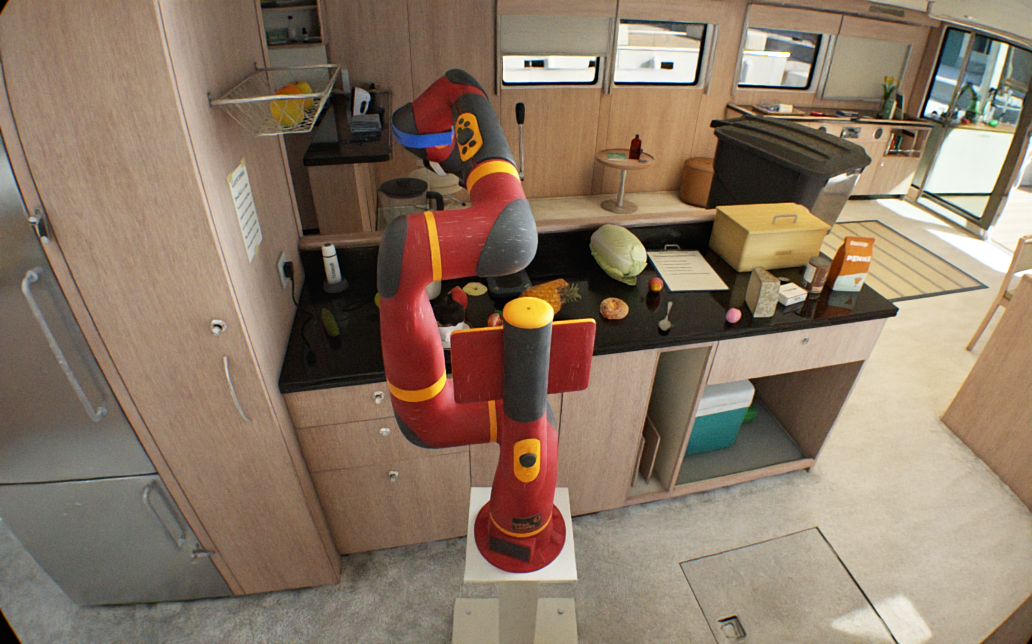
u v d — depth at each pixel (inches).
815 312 66.39
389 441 61.02
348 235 70.38
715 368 66.55
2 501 48.18
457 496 69.45
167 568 59.37
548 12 155.94
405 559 73.43
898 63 191.76
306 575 65.48
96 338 41.11
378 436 60.19
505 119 174.14
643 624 66.26
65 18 28.28
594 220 76.75
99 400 44.40
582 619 66.82
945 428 96.42
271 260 54.77
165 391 45.53
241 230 45.52
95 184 34.58
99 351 41.83
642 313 65.11
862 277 70.08
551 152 184.10
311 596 67.82
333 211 110.29
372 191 153.90
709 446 87.93
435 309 56.01
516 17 156.53
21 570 64.59
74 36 29.09
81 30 29.04
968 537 75.37
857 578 70.89
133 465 49.41
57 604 61.71
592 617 67.05
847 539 76.54
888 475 87.06
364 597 68.17
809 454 87.07
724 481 82.53
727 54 177.41
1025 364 79.59
